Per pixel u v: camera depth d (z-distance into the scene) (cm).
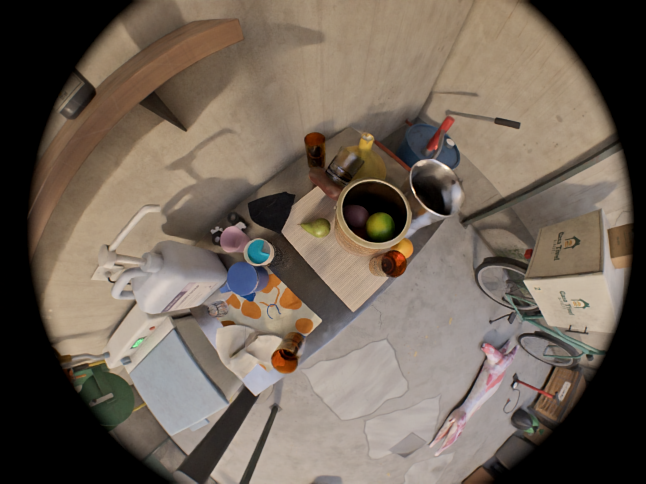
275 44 23.1
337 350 113.0
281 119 41.9
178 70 8.0
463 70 63.1
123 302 36.2
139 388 32.8
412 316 120.3
